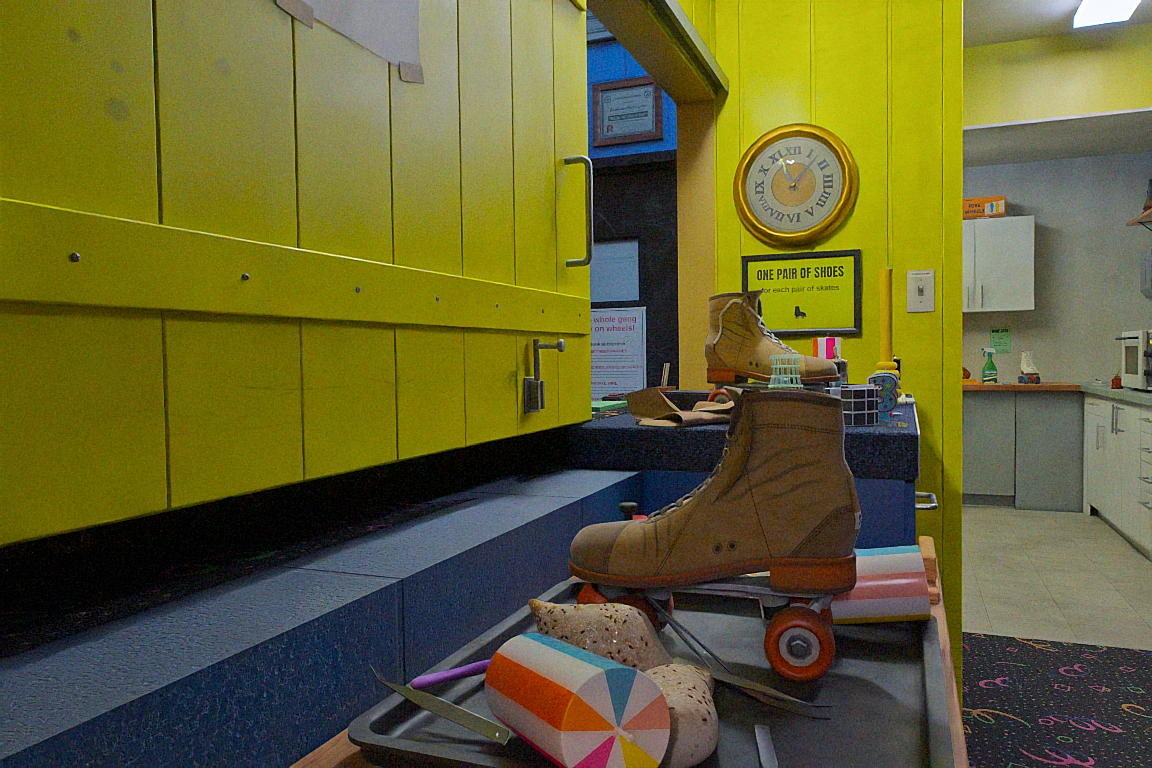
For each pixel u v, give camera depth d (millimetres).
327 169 751
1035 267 6347
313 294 721
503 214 1080
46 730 407
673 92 2347
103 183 541
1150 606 3657
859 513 685
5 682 470
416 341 887
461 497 1076
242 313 644
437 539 827
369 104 810
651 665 643
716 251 2428
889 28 2238
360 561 741
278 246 681
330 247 755
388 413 839
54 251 501
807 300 2327
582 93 1345
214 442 627
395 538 834
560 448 1666
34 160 498
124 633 552
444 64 942
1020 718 2561
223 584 671
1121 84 3056
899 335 2251
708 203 2432
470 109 998
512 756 550
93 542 796
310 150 729
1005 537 5053
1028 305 6094
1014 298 6127
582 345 1343
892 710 613
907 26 2216
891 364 1662
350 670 617
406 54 869
